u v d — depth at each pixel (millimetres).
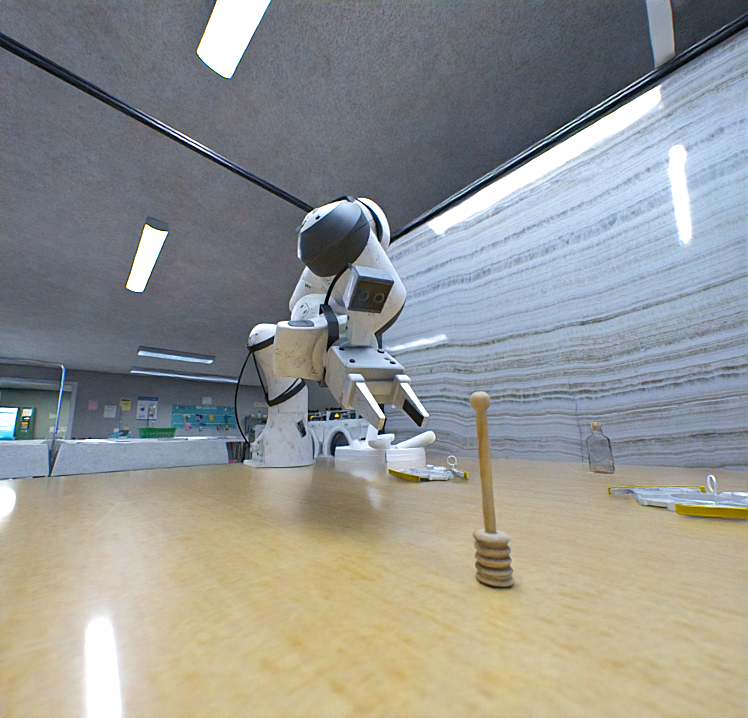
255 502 399
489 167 1810
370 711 98
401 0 1105
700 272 713
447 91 1403
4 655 125
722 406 669
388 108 1473
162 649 128
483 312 1089
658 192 780
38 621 148
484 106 1470
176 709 100
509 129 1583
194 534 274
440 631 137
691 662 117
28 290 3261
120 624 145
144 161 1742
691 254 726
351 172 1833
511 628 138
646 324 772
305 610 154
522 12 1141
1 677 114
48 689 108
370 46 1236
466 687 107
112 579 190
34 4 1104
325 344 375
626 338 797
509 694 104
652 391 752
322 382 389
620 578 184
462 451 1095
